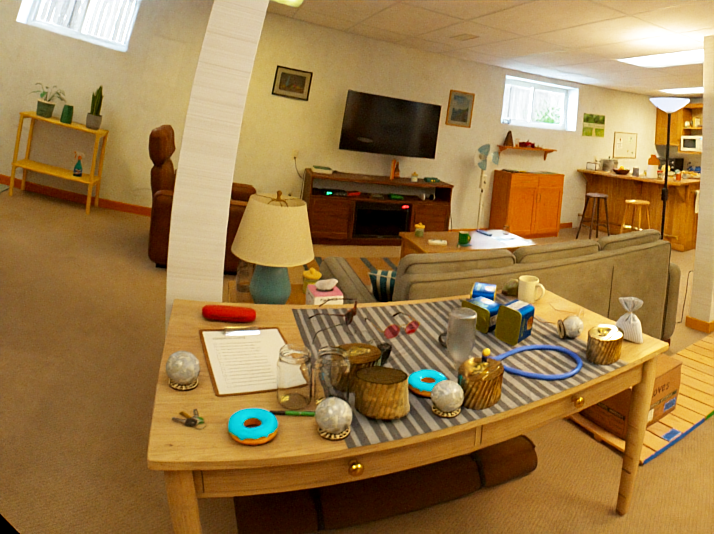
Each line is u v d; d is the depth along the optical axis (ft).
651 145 24.884
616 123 23.263
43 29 8.262
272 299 3.755
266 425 1.600
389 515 2.513
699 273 8.834
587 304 6.219
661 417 4.747
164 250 6.682
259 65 12.776
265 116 12.565
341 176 12.845
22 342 2.548
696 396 5.313
